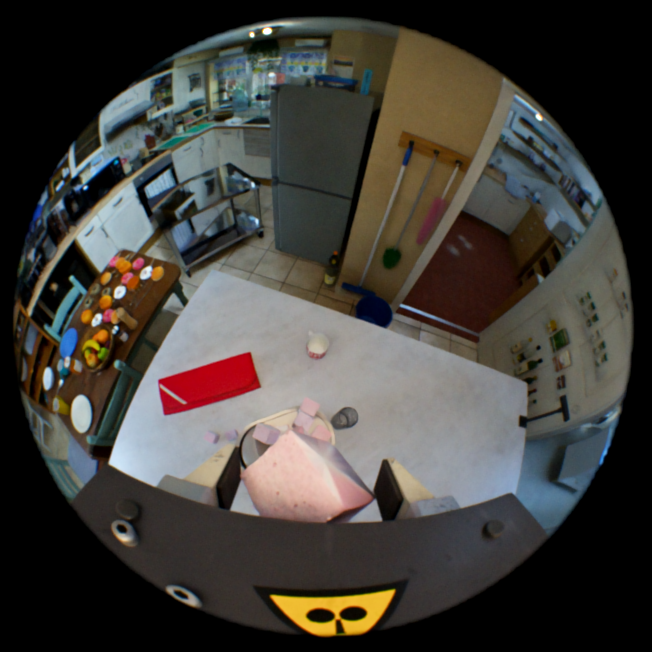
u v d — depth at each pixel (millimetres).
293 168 1459
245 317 992
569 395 851
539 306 1276
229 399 825
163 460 675
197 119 2119
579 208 1332
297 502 70
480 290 2415
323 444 104
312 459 80
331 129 1142
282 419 533
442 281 2387
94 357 818
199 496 52
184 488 53
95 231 1352
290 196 1683
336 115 1051
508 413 891
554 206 2062
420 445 810
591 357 724
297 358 932
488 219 2906
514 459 780
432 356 997
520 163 2171
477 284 2454
